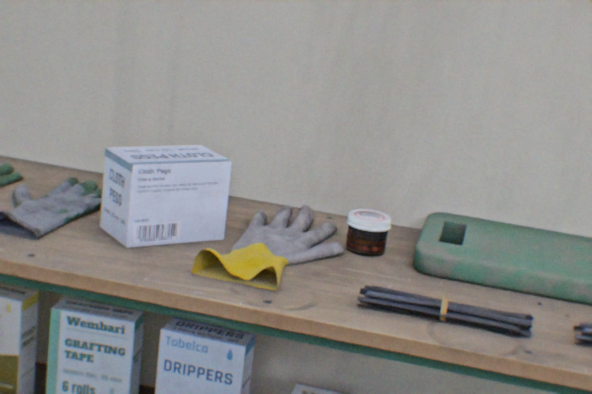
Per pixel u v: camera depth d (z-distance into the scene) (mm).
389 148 1369
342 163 1389
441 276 1185
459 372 1009
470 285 1177
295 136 1394
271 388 1495
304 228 1283
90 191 1343
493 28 1301
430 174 1365
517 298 1152
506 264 1172
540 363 979
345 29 1343
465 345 1000
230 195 1436
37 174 1417
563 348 1023
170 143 1438
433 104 1342
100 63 1432
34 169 1440
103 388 1390
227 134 1416
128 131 1448
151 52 1411
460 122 1339
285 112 1389
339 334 1016
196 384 1354
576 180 1324
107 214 1201
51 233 1180
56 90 1457
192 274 1103
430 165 1362
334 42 1351
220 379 1344
